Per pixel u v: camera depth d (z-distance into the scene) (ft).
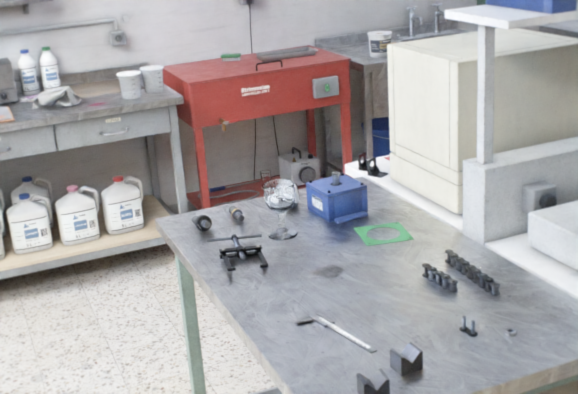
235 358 11.220
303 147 16.914
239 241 7.460
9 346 11.977
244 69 14.258
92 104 13.129
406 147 8.251
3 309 13.118
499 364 5.269
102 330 12.232
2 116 12.608
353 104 17.071
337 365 5.393
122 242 13.690
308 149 16.659
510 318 5.809
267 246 7.308
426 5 17.062
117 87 14.219
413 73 7.857
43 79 14.196
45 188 14.417
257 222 7.864
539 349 5.402
